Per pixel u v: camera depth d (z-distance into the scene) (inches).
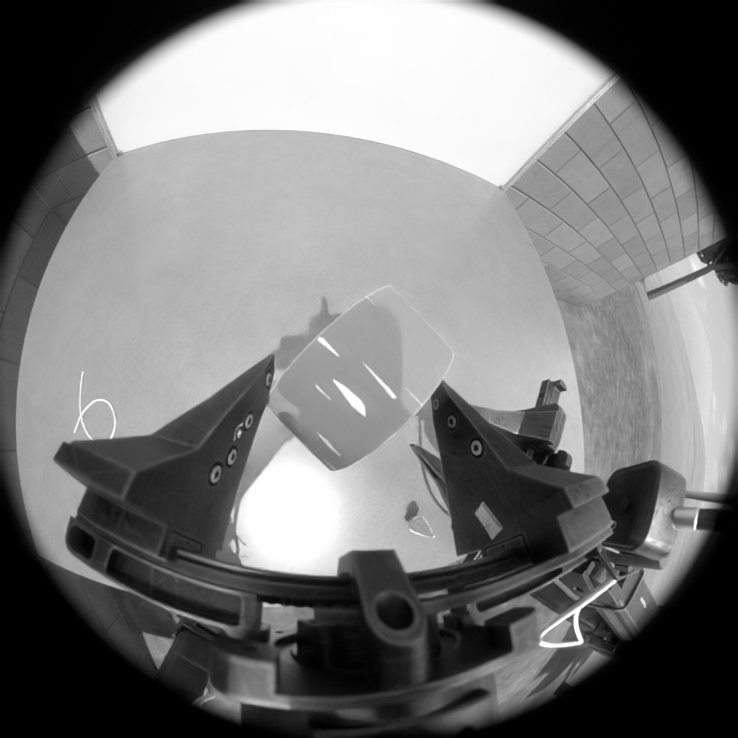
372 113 19.49
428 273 19.85
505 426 4.95
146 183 13.61
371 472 14.61
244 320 14.42
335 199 19.06
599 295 75.41
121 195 12.45
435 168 26.03
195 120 14.43
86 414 9.12
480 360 19.34
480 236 24.15
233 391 2.73
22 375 6.26
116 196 12.22
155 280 12.82
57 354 8.57
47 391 7.64
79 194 14.67
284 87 14.18
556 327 25.15
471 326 19.91
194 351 12.97
